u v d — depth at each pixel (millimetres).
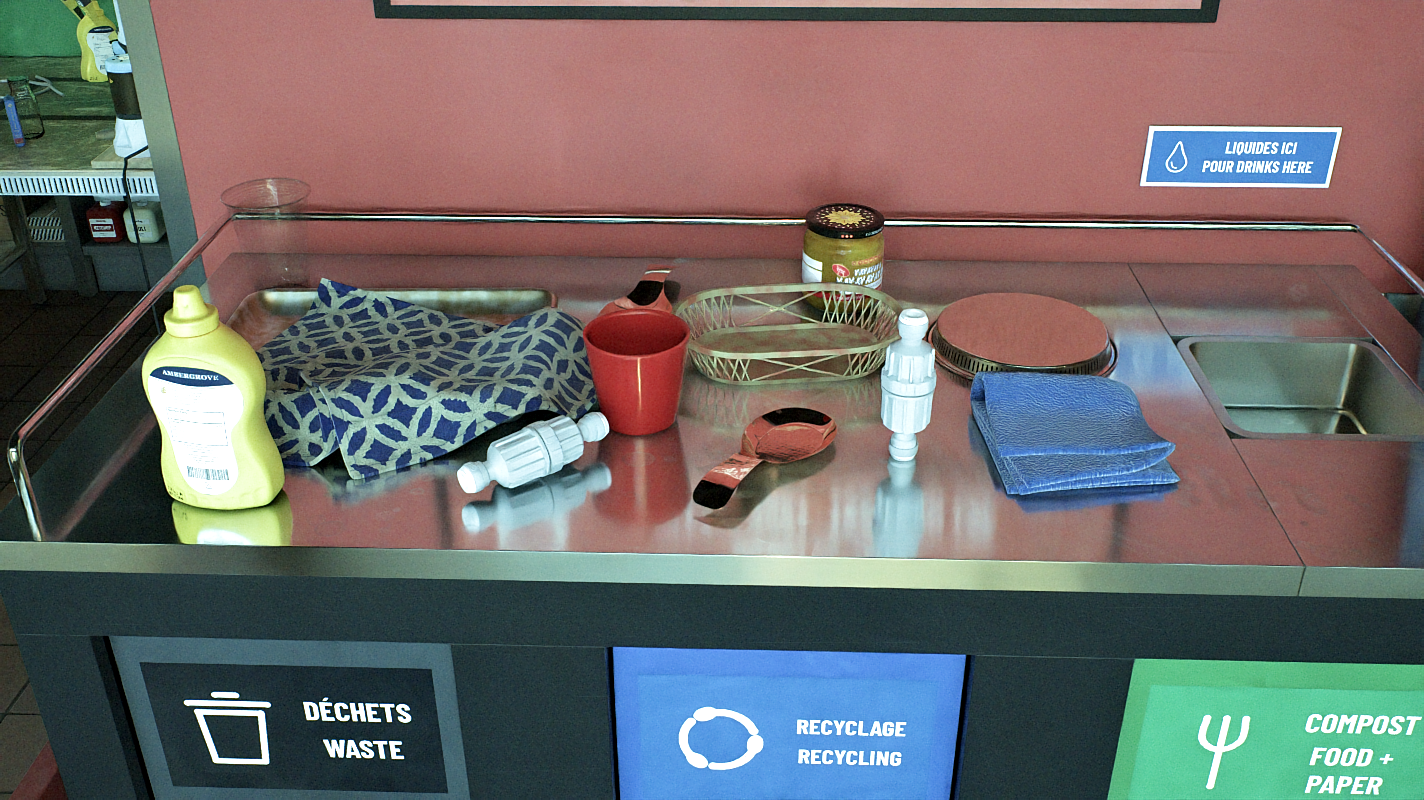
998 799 1190
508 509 1117
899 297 1479
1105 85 1464
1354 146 1486
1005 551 1062
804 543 1072
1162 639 1096
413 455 1180
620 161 1528
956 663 1143
